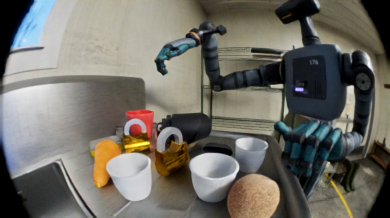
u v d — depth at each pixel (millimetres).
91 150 239
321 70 201
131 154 194
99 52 356
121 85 454
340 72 148
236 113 1697
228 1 1203
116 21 381
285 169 195
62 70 221
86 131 312
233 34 1506
